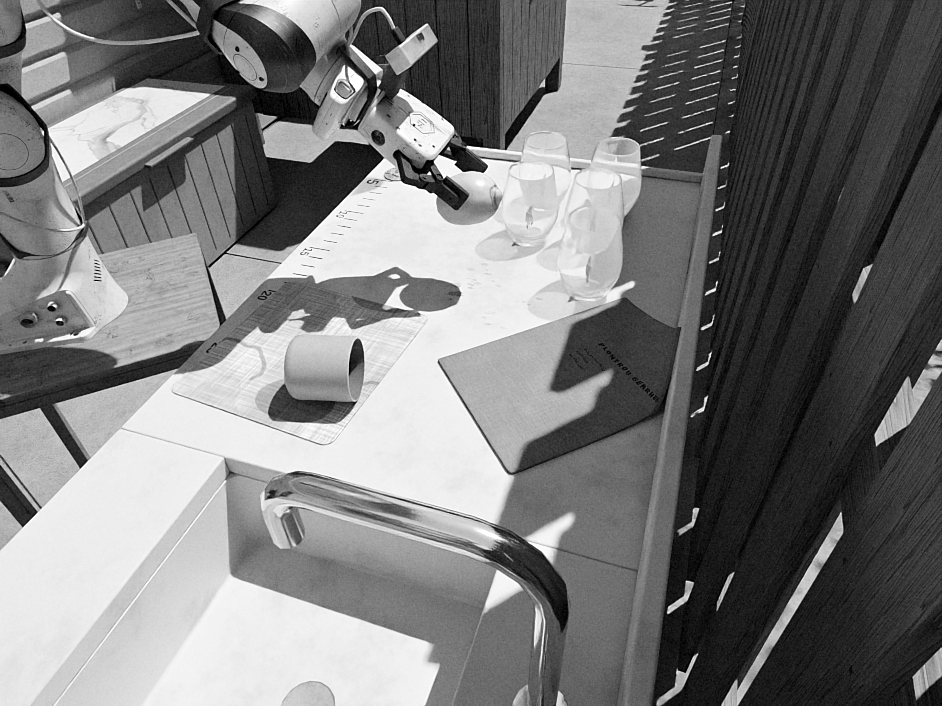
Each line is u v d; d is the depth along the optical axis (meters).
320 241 1.101
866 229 0.690
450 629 0.753
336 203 3.104
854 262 0.717
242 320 0.944
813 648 0.576
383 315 0.939
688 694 1.197
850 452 0.607
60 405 2.135
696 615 1.292
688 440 1.942
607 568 0.632
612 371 0.833
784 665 0.650
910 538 0.431
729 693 1.083
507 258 1.044
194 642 0.751
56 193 0.990
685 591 1.585
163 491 0.718
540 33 3.416
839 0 1.102
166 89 2.729
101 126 2.448
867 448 0.595
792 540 0.713
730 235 2.270
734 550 1.093
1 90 0.916
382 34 2.948
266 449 0.759
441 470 0.728
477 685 0.554
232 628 0.762
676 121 3.702
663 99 3.956
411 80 3.053
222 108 2.576
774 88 1.820
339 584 0.800
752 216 1.719
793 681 0.612
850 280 0.731
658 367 0.819
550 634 0.387
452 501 0.696
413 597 0.784
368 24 2.939
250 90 2.715
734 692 1.084
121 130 2.413
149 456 0.756
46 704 0.572
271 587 0.799
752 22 3.633
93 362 1.045
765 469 0.954
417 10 2.829
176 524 0.694
